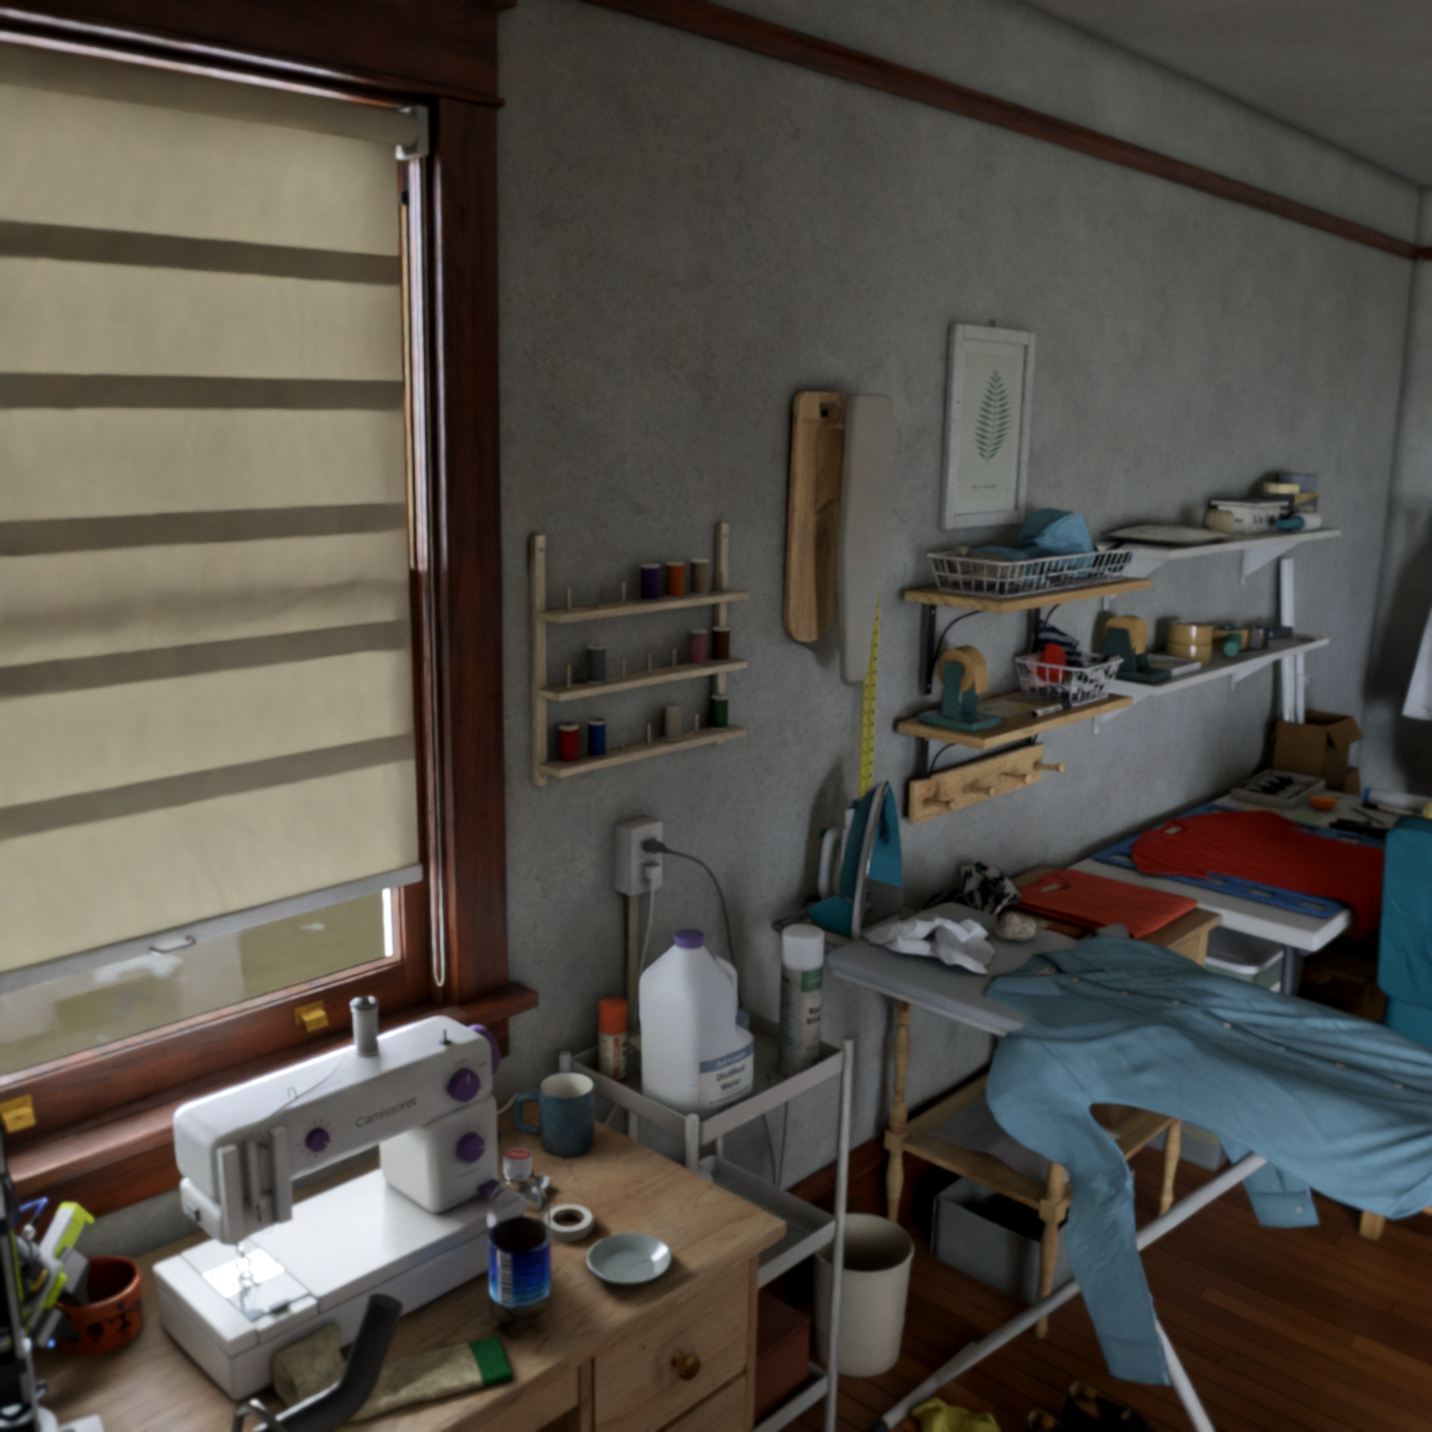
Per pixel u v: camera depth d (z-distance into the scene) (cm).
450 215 177.2
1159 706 361.5
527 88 184.7
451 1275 160.9
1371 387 441.8
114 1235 168.0
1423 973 276.1
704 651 221.2
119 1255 169.0
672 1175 188.7
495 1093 211.3
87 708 156.5
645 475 212.8
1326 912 295.3
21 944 155.1
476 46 175.3
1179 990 212.1
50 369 147.5
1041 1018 205.9
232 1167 139.8
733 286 219.9
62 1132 162.2
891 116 241.6
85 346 149.8
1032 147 275.6
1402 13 259.5
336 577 177.8
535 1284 152.5
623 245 201.8
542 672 202.2
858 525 232.3
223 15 150.7
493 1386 146.2
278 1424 42.0
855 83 233.2
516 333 190.4
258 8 153.5
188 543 162.3
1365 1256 295.9
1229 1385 255.2
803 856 258.5
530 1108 206.1
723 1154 256.0
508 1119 202.7
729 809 240.7
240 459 165.5
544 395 195.9
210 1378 145.9
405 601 186.2
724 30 207.4
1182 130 320.6
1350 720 412.4
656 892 230.5
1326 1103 178.3
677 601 213.3
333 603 178.1
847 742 262.7
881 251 245.8
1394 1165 169.0
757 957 253.5
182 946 166.3
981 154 263.2
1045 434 297.0
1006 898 284.4
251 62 156.2
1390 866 272.4
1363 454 445.9
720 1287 174.8
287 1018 185.2
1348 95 327.8
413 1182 164.0
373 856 188.9
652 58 199.7
